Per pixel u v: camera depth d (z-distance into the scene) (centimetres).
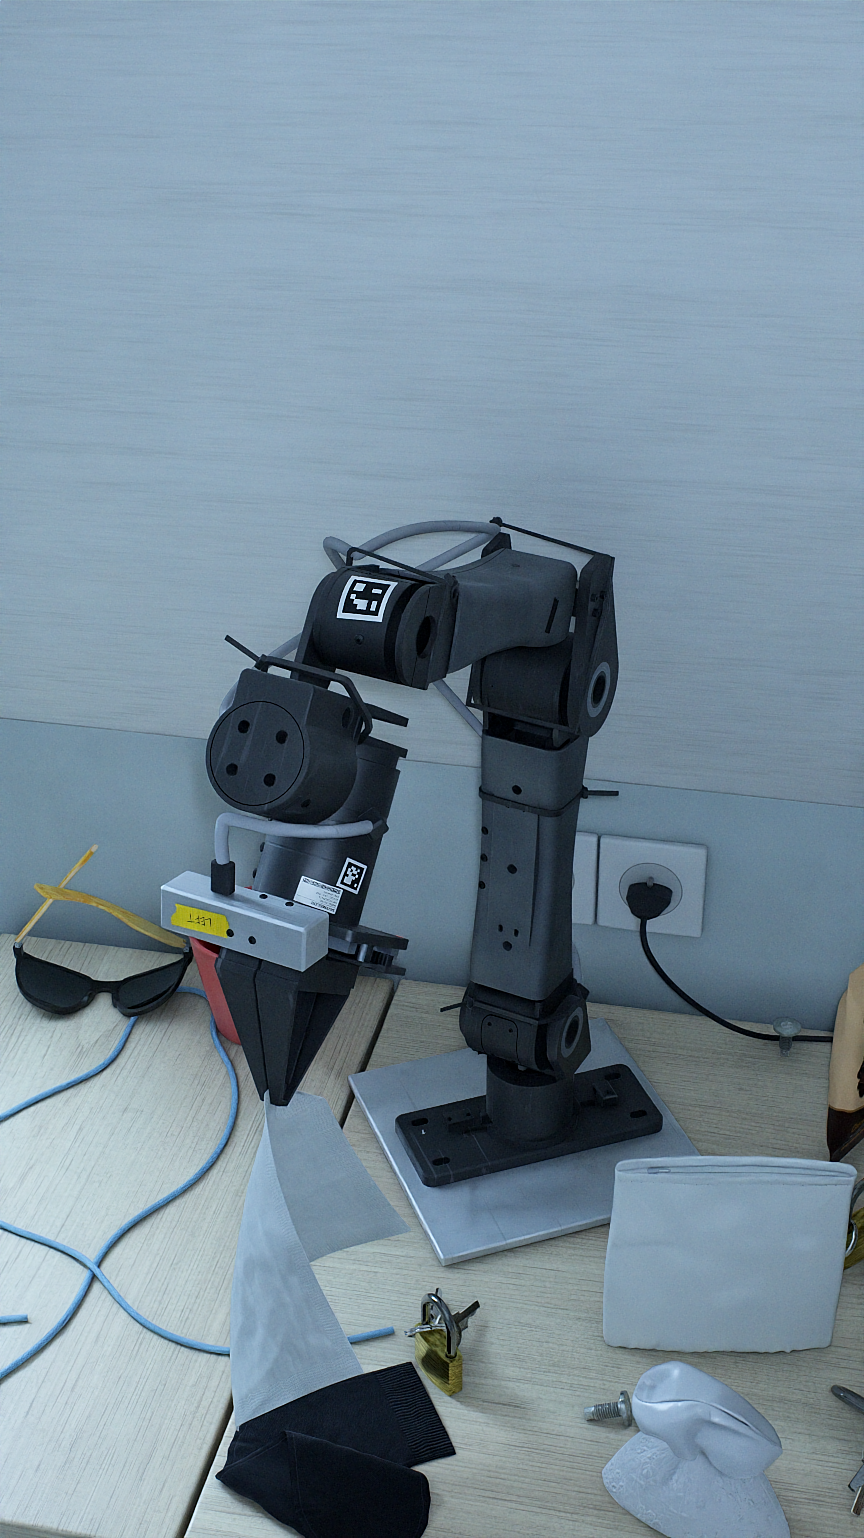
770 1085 165.1
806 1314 139.1
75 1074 167.1
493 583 125.9
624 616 148.7
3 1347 142.1
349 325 130.5
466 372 132.0
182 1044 170.2
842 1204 134.8
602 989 175.8
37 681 169.6
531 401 133.0
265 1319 121.4
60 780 176.9
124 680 167.2
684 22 108.2
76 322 134.9
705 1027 171.5
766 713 154.8
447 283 126.1
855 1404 133.2
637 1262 137.4
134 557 153.9
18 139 123.2
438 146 117.8
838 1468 132.7
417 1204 152.5
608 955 174.0
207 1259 149.1
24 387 140.9
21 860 182.0
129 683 167.4
